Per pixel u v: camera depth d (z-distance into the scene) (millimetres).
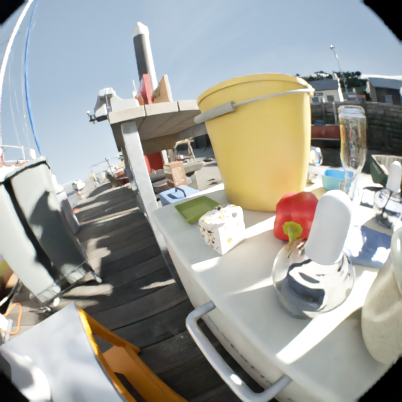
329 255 64
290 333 73
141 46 1950
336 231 59
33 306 436
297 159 213
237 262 177
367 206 166
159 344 403
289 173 224
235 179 280
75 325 169
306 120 188
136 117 392
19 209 440
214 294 141
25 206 408
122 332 450
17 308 332
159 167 1974
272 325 88
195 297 353
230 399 145
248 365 174
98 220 1857
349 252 108
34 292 384
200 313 128
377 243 87
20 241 372
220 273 167
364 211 160
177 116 535
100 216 1997
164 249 584
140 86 1690
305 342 58
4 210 296
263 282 137
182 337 433
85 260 684
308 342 56
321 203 69
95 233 1483
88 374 74
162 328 481
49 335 116
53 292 493
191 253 214
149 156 1868
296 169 222
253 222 252
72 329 157
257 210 279
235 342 178
